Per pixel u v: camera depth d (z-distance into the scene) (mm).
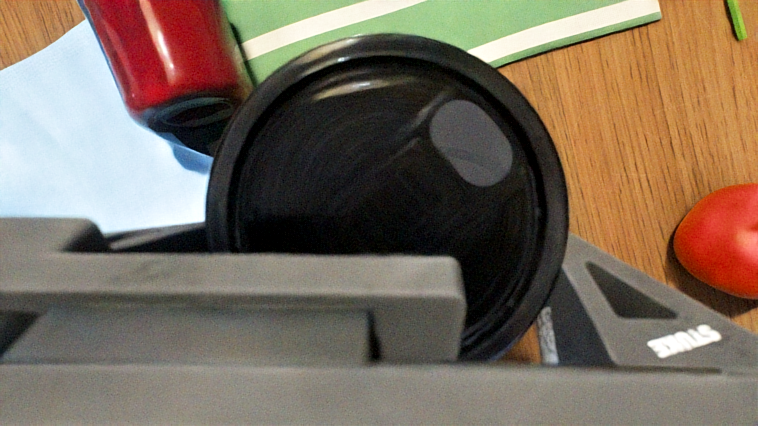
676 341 72
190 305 50
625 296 87
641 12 247
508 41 252
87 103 269
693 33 250
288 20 258
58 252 57
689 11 249
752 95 251
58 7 266
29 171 274
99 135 270
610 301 91
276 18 258
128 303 50
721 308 263
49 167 274
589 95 256
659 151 257
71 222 61
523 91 257
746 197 215
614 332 74
